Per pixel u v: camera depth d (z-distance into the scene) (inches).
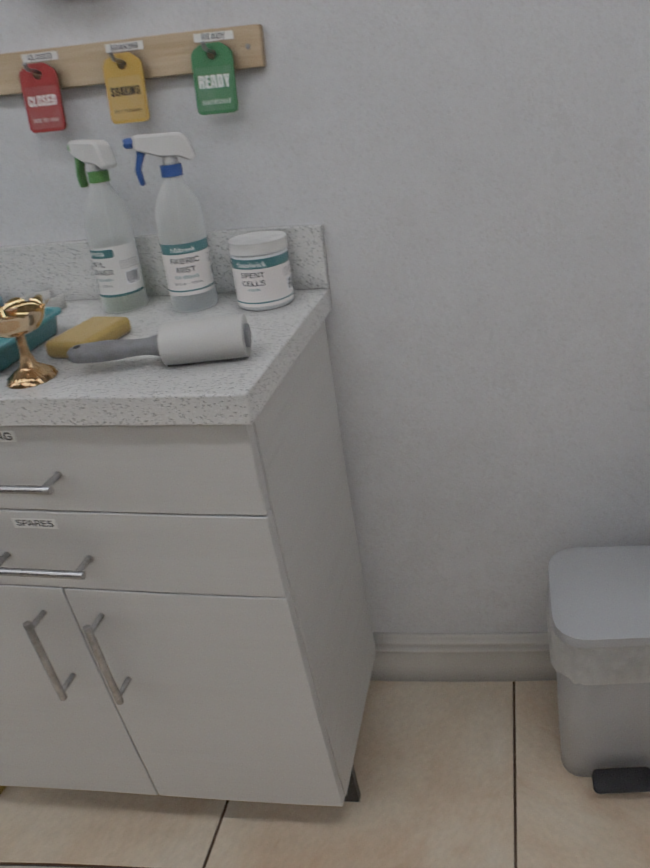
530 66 35.91
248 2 34.52
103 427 28.78
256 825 42.66
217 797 40.39
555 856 40.53
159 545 31.48
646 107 36.68
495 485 47.08
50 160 38.06
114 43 34.75
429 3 34.59
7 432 29.00
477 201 39.08
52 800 43.86
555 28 35.04
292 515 34.07
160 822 42.61
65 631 34.33
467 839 41.82
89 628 32.17
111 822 42.50
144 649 34.63
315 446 38.71
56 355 31.64
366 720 51.07
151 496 30.27
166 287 40.74
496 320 42.09
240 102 36.79
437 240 40.07
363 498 47.73
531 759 47.51
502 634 52.78
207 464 29.44
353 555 46.96
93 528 31.19
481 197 38.98
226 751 38.20
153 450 29.21
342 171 38.43
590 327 42.18
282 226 39.45
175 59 35.17
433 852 41.02
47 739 38.56
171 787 40.14
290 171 38.44
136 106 35.59
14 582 32.95
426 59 35.83
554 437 45.44
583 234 39.78
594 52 35.52
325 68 36.04
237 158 38.12
